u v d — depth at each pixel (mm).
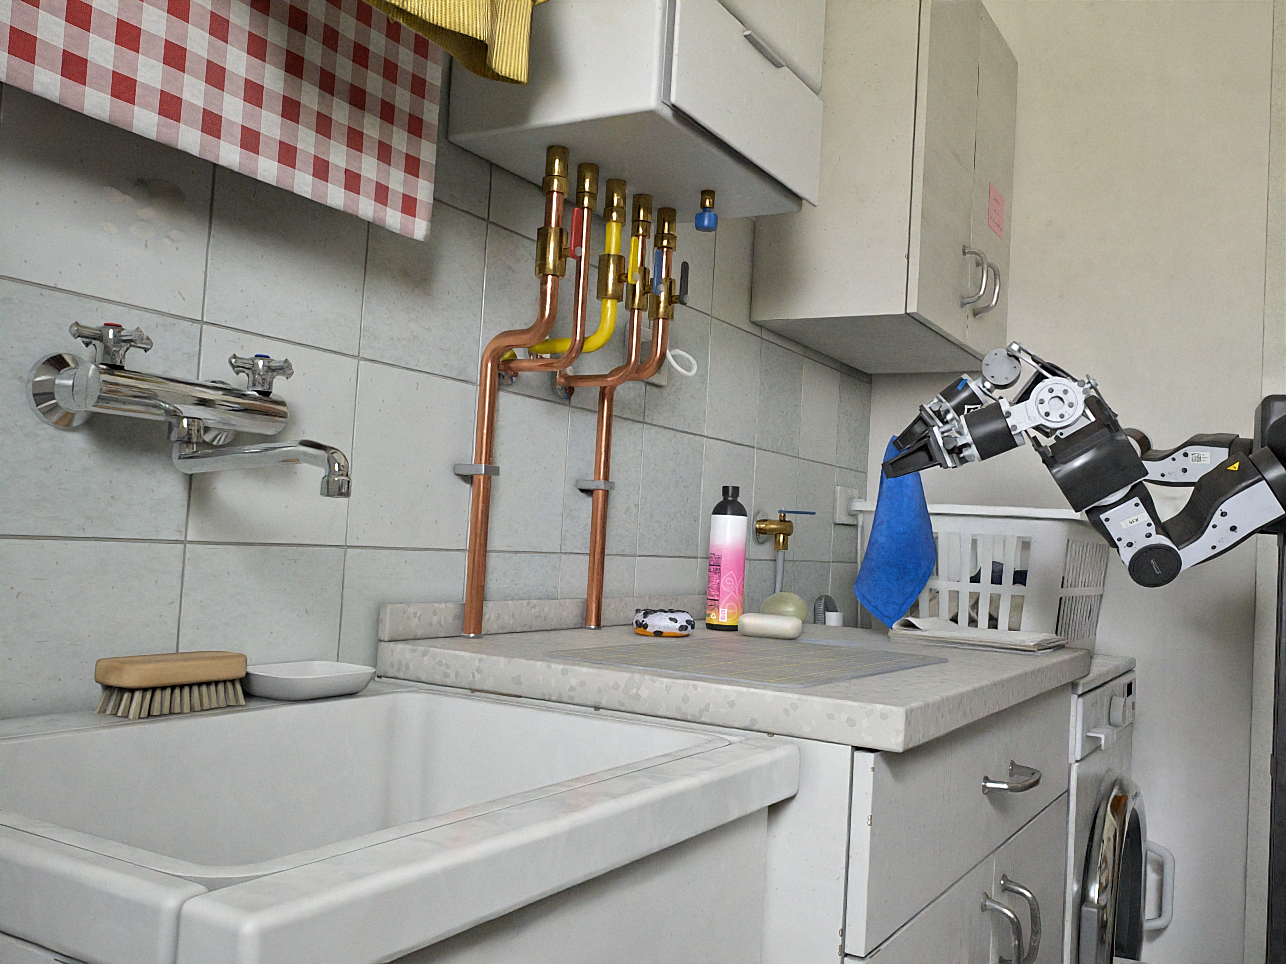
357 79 1087
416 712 1165
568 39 1265
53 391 923
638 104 1214
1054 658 1543
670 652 1295
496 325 1438
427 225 1173
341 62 1069
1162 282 2347
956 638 1618
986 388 1774
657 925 833
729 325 1995
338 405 1212
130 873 538
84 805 866
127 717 939
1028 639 1584
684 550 1875
